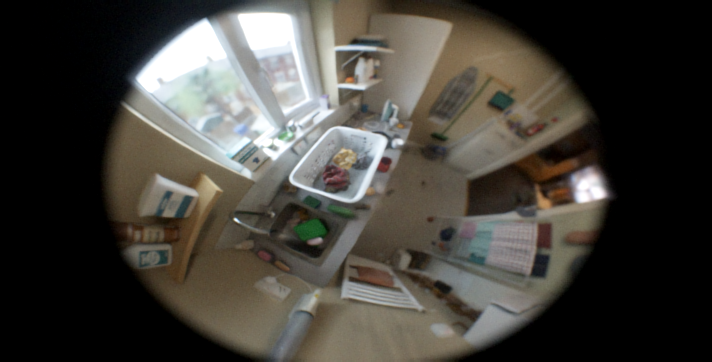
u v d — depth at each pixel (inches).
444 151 68.34
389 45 16.93
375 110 45.91
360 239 53.38
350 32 11.41
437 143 70.99
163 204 3.85
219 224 14.14
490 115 34.91
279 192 28.19
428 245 51.26
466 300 15.02
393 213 59.97
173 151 5.48
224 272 9.50
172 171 5.95
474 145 47.01
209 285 5.35
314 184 29.35
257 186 20.89
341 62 18.68
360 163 29.63
